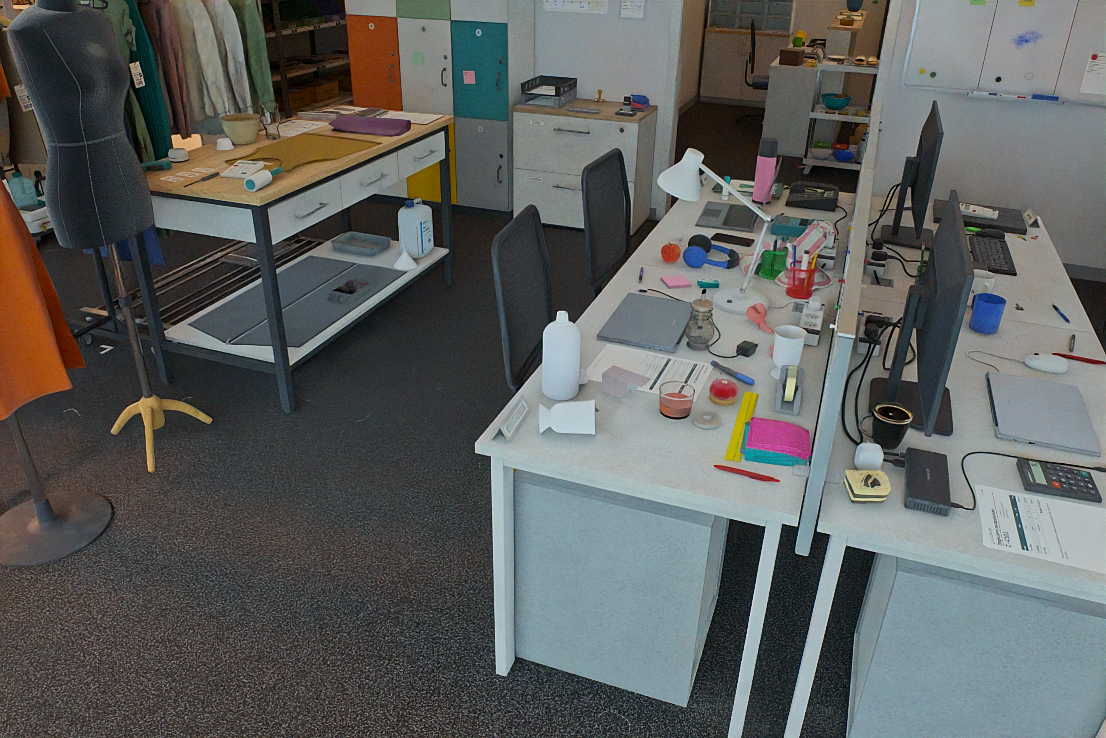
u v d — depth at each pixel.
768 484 1.726
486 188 5.414
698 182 2.418
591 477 1.770
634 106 5.043
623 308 2.453
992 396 2.035
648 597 1.971
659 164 5.414
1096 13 4.229
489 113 5.179
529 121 5.111
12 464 2.981
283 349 3.197
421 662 2.230
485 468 3.028
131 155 2.659
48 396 3.409
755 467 1.779
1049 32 4.340
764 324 2.370
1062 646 1.645
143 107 3.472
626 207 3.407
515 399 2.012
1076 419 1.943
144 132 3.460
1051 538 1.582
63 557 2.553
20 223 2.315
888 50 4.651
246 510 2.784
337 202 3.362
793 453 1.801
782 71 6.948
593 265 3.149
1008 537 1.584
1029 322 2.469
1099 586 1.476
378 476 2.971
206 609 2.380
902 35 4.604
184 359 3.719
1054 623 1.629
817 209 3.399
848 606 2.443
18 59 2.323
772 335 2.353
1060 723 1.725
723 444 1.856
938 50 4.562
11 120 2.969
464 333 4.007
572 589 2.046
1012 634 1.673
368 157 3.476
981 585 1.668
